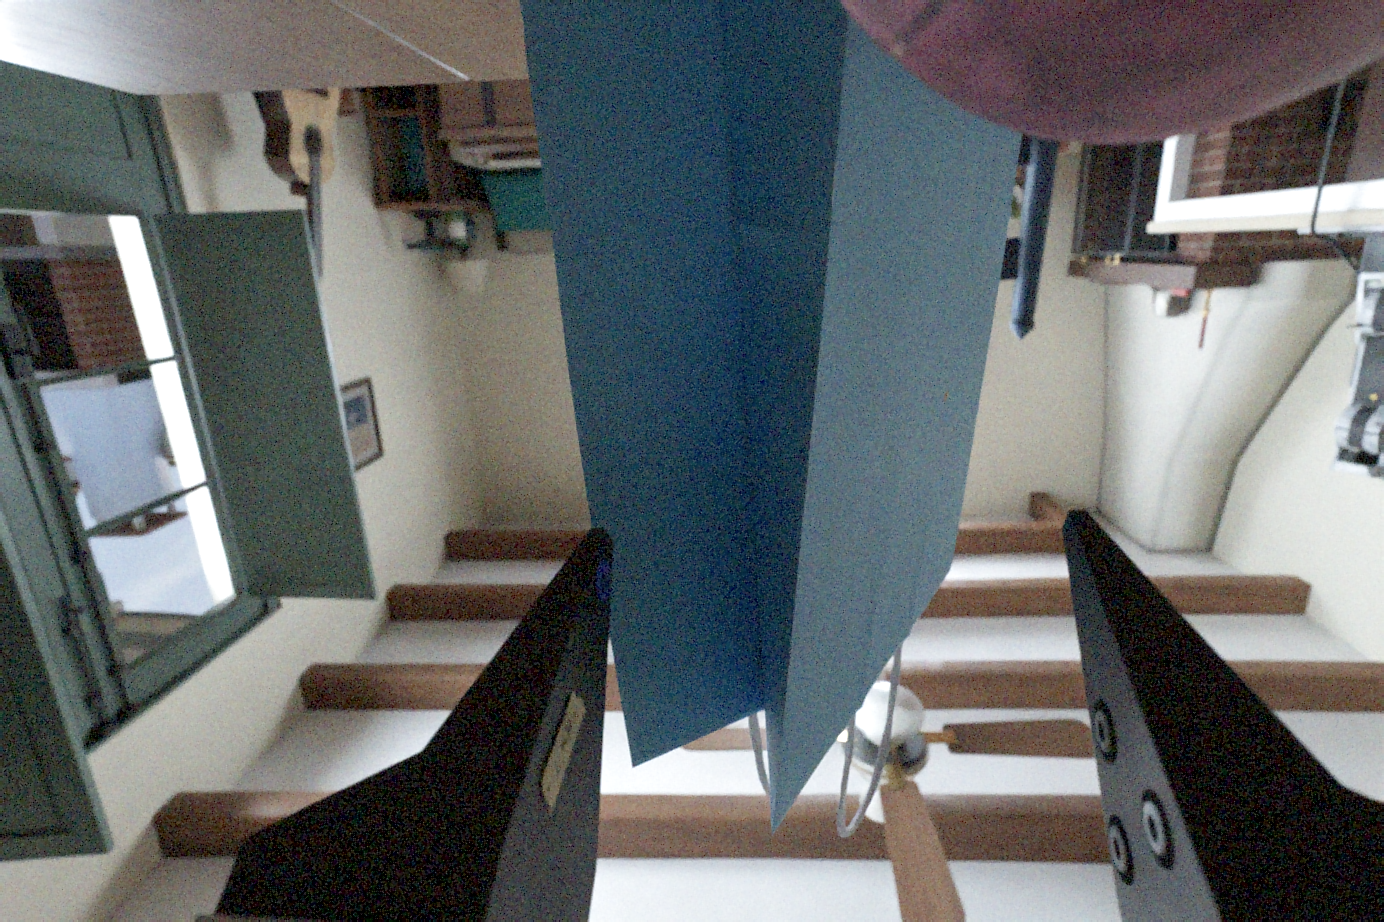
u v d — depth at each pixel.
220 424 2.369
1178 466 3.736
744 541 0.176
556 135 0.143
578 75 0.140
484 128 2.422
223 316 2.259
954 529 0.265
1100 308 4.197
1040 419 4.403
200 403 2.381
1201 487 3.781
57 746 1.399
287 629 2.751
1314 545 3.226
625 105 0.142
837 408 0.134
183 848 2.169
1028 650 3.085
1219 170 2.892
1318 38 0.051
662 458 0.164
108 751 2.004
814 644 0.152
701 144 0.144
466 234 4.005
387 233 3.574
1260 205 1.453
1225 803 0.076
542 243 4.019
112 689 2.048
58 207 1.925
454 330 4.365
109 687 2.030
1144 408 3.891
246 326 2.260
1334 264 2.950
